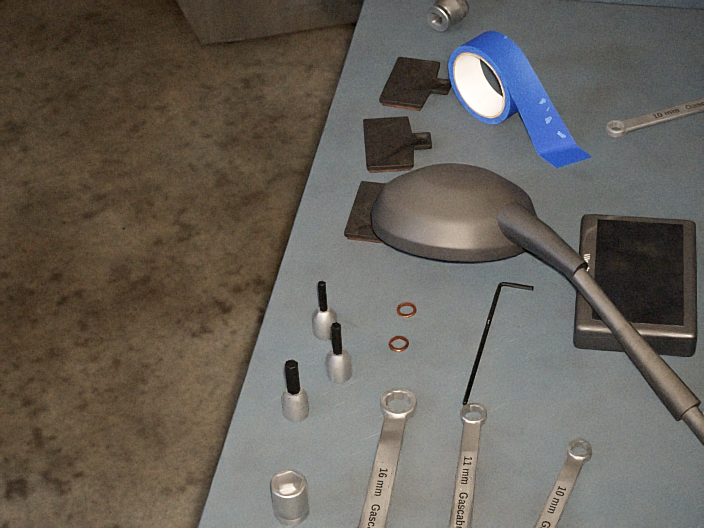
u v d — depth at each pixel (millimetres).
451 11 1404
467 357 1125
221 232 2499
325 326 1134
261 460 1064
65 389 2267
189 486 2126
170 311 2374
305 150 2641
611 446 1059
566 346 1129
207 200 2558
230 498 1042
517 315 1154
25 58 2873
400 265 1198
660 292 1130
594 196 1246
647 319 1110
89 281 2430
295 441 1075
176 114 2729
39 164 2646
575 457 1046
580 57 1382
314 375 1119
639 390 1095
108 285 2422
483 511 1024
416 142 1293
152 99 2764
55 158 2656
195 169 2617
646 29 1408
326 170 1285
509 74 1272
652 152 1283
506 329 1144
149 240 2493
